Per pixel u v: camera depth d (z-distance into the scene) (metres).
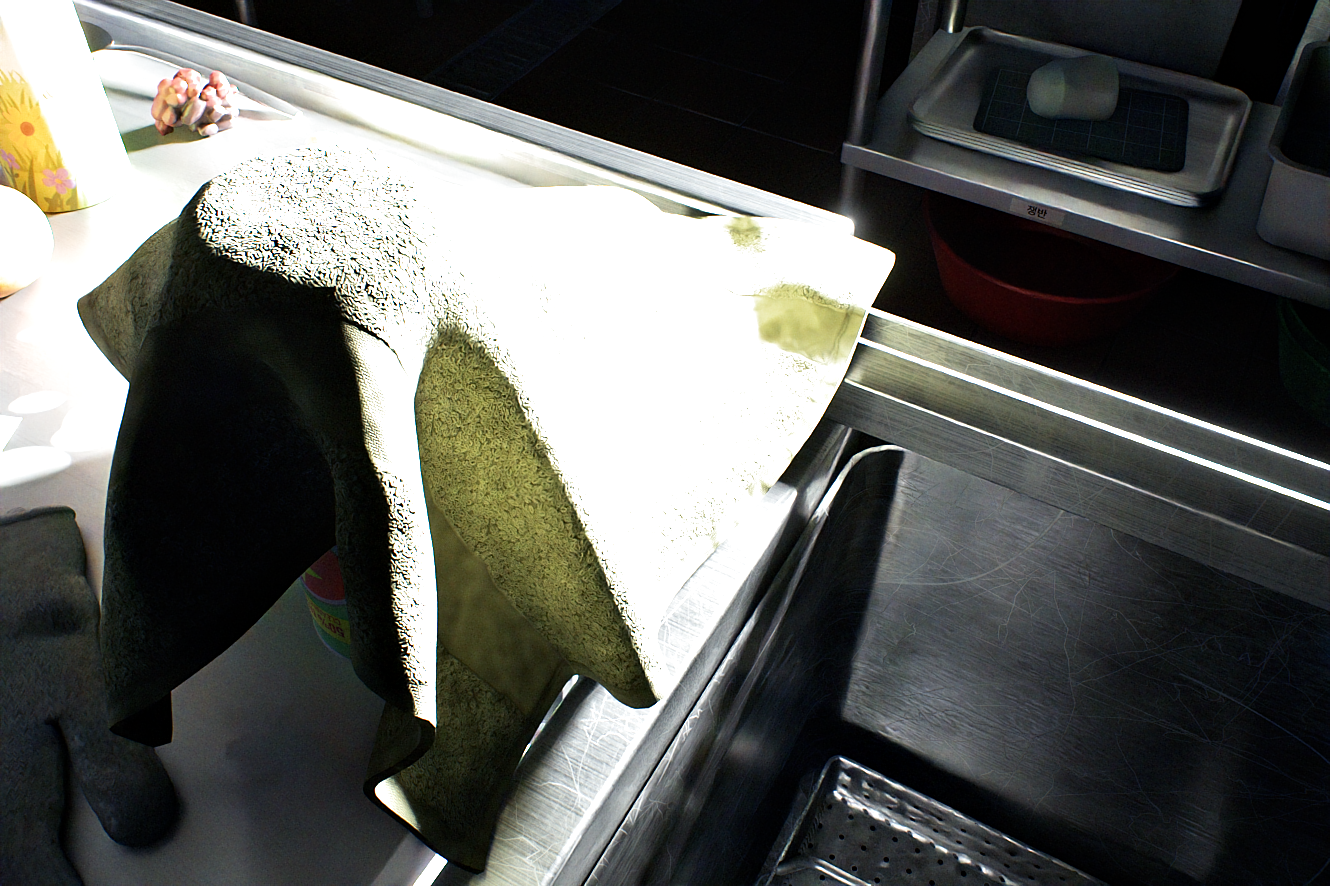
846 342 0.563
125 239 0.630
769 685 0.617
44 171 0.627
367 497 0.313
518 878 0.418
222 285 0.317
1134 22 2.072
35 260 0.584
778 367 0.563
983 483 0.603
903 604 0.693
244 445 0.345
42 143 0.616
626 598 0.409
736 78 2.483
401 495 0.317
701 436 0.528
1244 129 1.721
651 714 0.467
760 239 0.621
